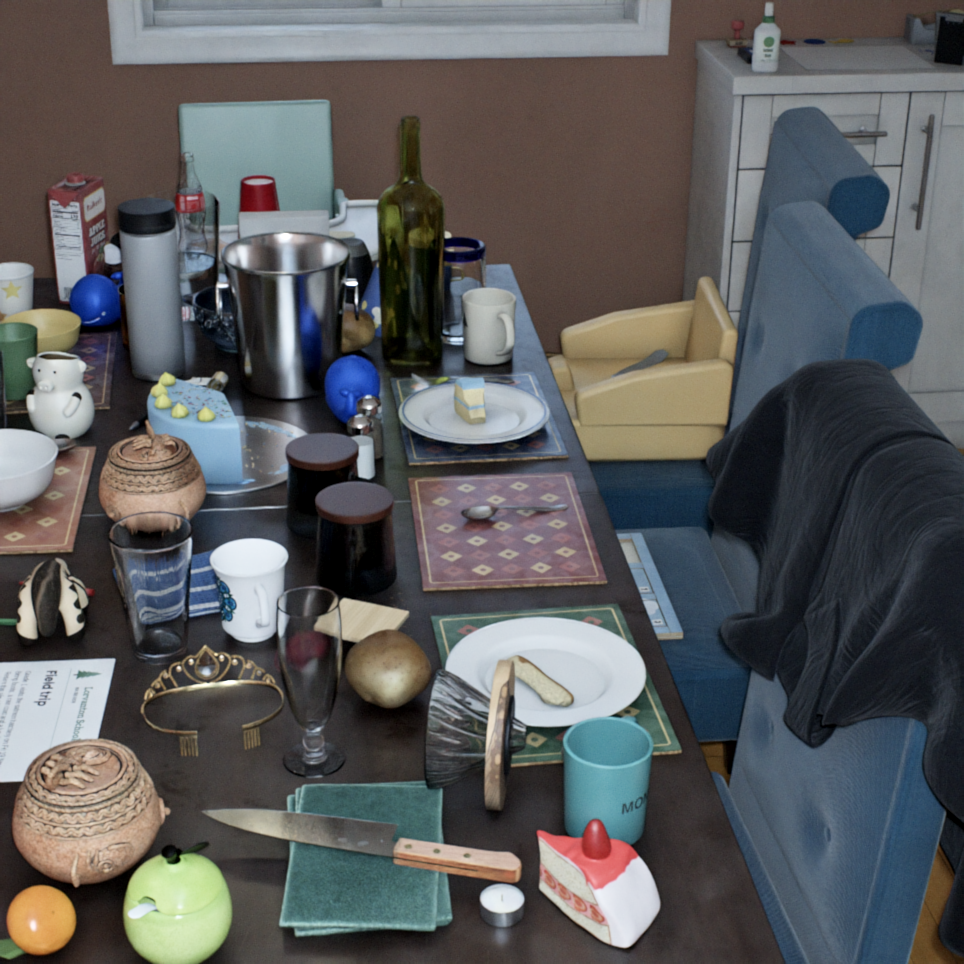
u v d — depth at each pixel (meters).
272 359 2.479
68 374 2.347
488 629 1.904
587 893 1.478
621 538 2.700
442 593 2.019
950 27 3.695
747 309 3.104
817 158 2.812
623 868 1.484
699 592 2.578
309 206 3.516
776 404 1.985
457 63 3.894
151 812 1.537
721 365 2.884
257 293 2.431
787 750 1.949
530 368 2.629
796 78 3.617
